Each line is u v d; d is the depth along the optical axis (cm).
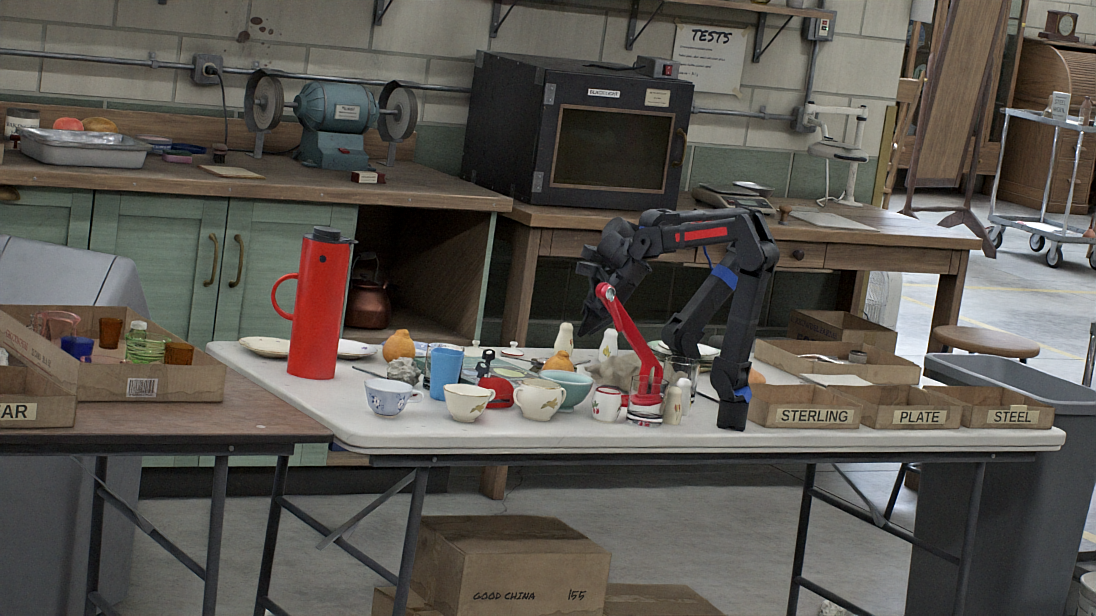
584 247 531.0
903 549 722.7
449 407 477.7
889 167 1319.2
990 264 1375.2
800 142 817.7
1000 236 1436.0
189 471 668.8
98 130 676.2
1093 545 760.1
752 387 530.0
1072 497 589.1
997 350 725.9
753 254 497.0
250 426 450.1
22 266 542.3
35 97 678.2
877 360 597.3
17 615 540.3
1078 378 1051.4
